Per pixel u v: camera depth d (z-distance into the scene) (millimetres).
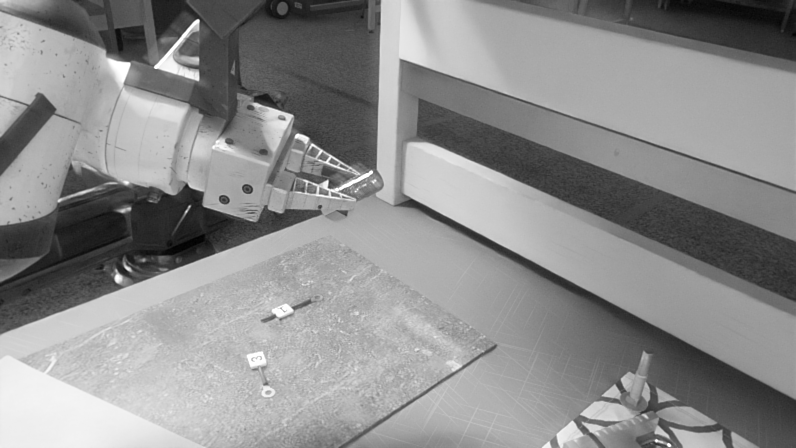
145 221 1868
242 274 757
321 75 4138
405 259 805
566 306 733
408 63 817
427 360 640
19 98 360
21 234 378
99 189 1810
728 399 614
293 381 607
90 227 1731
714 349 632
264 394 589
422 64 786
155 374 608
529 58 668
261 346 648
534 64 665
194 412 569
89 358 623
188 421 560
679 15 6334
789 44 5436
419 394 600
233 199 469
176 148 456
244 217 478
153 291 726
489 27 693
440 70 766
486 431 567
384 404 586
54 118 379
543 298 744
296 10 5474
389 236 852
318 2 5886
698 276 620
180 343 647
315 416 570
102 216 1761
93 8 2679
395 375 620
